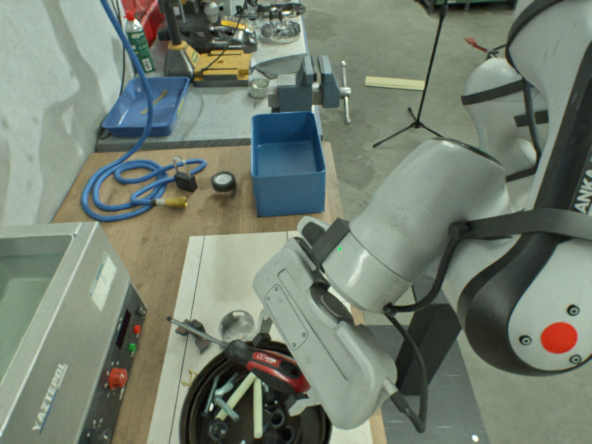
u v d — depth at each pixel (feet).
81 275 1.629
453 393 4.746
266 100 4.215
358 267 1.145
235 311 2.220
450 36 12.855
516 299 0.849
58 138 3.190
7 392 1.246
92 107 3.772
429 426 4.493
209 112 4.061
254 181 2.676
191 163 3.336
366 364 1.109
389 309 1.177
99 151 3.742
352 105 9.847
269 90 3.812
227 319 2.229
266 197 2.770
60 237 1.746
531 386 4.827
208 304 2.386
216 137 3.720
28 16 2.908
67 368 1.501
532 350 0.851
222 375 1.957
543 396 4.741
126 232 2.853
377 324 5.475
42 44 3.053
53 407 1.408
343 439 1.840
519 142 2.246
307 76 3.531
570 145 0.823
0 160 2.545
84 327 1.633
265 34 5.393
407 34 13.093
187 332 2.215
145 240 2.792
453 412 4.593
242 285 2.479
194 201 3.075
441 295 2.504
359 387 1.116
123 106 4.051
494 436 4.446
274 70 4.711
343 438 1.843
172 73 4.467
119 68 4.435
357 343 1.156
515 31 1.038
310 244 1.316
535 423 4.533
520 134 2.056
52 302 1.482
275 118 3.256
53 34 3.206
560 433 4.455
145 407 1.976
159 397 2.000
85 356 1.630
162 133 3.712
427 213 1.070
